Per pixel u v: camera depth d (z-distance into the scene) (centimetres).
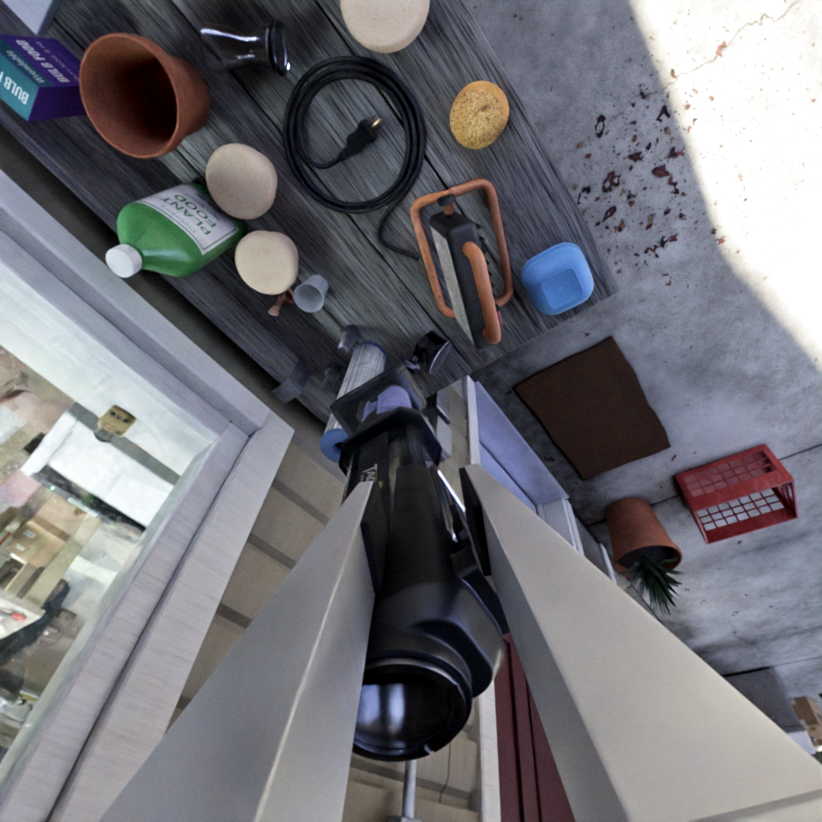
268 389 75.8
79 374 58.0
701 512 220.9
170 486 87.4
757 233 129.3
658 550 201.2
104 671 38.4
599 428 189.2
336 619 6.5
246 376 72.8
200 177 57.9
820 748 378.0
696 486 206.6
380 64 47.2
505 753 106.7
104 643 39.5
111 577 357.9
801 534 225.8
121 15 45.6
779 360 157.8
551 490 220.2
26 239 49.4
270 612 6.3
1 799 29.0
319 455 80.0
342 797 5.1
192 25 46.6
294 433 77.0
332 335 73.0
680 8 96.5
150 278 64.5
